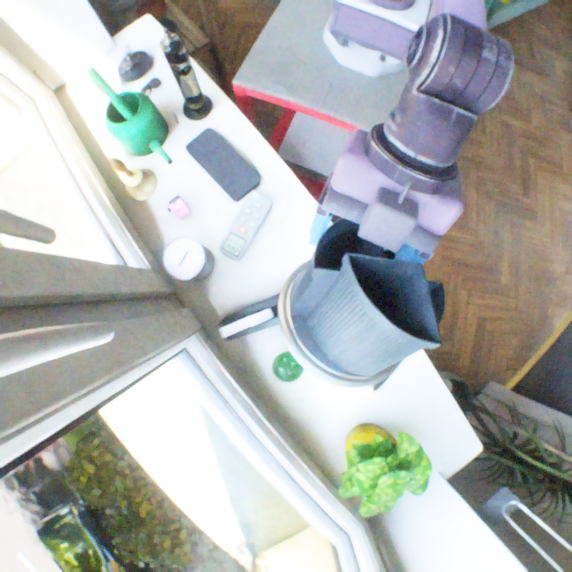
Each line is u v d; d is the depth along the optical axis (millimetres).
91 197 567
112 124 557
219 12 1556
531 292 1518
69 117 695
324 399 679
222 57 1222
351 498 672
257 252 687
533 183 1534
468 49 118
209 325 682
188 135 693
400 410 678
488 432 947
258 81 673
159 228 687
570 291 1519
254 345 682
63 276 280
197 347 563
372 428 620
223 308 683
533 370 1506
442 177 181
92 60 694
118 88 697
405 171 179
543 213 1530
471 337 1511
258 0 1559
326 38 658
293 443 612
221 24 1553
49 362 193
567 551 539
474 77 126
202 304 683
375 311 213
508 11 1201
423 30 128
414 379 680
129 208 688
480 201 1530
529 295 1517
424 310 234
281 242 687
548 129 1545
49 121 571
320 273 254
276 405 678
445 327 1512
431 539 505
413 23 500
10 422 131
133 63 673
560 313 1515
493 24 1370
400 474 496
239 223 669
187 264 583
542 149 1541
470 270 1519
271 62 674
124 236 571
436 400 679
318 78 673
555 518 653
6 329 193
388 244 213
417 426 677
